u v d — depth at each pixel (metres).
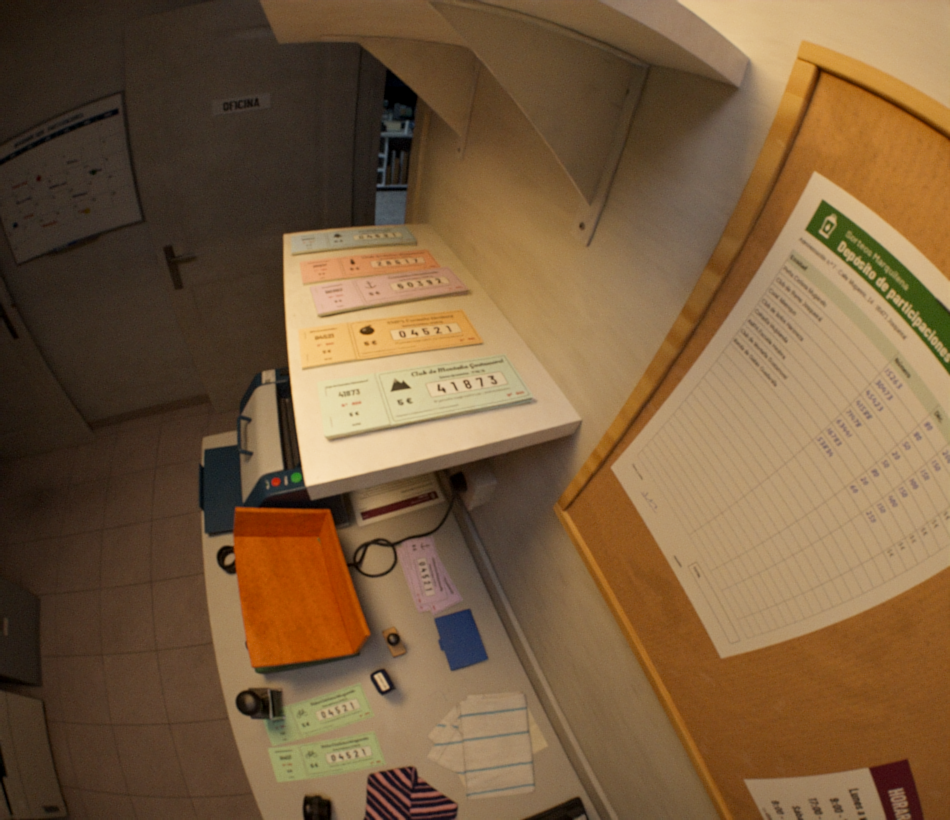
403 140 4.859
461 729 0.545
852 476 0.143
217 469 0.783
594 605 0.424
